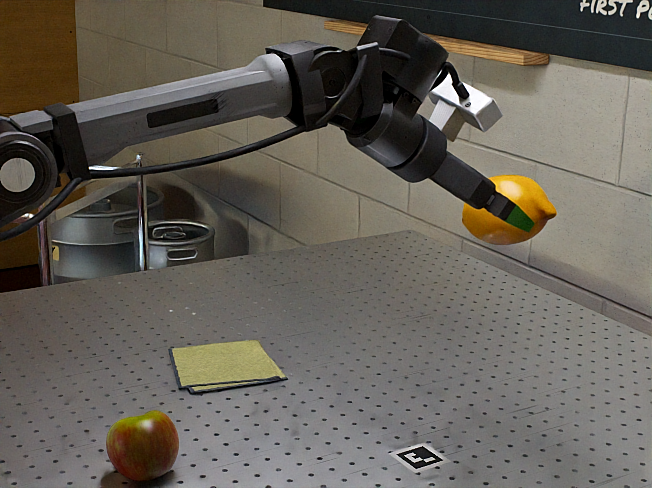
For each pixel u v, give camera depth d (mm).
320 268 1700
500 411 1207
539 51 1815
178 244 2803
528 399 1240
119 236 3099
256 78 849
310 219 2679
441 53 919
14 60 4125
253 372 1288
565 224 1844
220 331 1427
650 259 1679
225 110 840
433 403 1224
